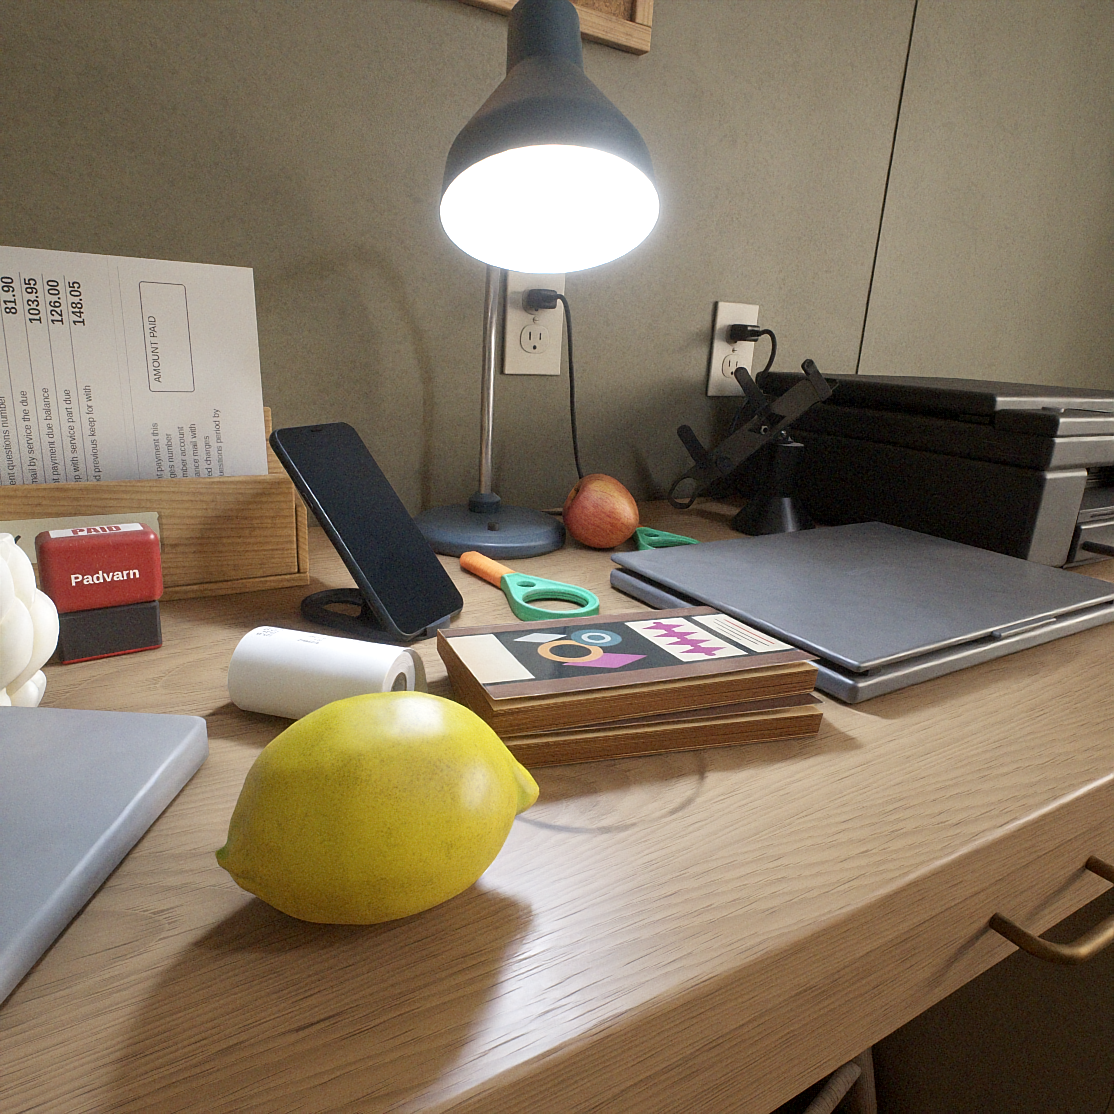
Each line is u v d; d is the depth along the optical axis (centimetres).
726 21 84.2
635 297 87.6
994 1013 79.4
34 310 48.0
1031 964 75.6
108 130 58.9
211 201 63.6
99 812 27.2
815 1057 32.3
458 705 26.8
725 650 40.6
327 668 36.2
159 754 30.6
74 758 30.1
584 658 38.8
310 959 23.9
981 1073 81.3
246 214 65.2
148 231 61.9
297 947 24.3
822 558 62.5
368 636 48.6
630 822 31.6
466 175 45.2
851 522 83.8
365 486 51.4
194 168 62.4
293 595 55.3
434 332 76.5
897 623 48.4
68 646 42.2
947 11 100.8
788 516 79.9
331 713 24.6
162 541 51.4
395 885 22.7
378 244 71.4
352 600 54.3
